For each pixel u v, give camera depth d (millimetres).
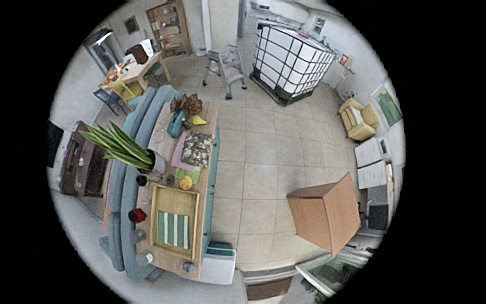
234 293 517
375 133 1023
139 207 527
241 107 1756
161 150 655
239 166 1435
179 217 514
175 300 326
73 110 1014
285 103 1697
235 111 1726
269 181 1366
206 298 428
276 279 836
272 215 1215
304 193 996
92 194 966
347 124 1501
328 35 1550
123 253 382
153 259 407
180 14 1275
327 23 1233
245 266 967
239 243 1098
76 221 494
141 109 766
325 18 1165
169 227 490
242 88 1916
